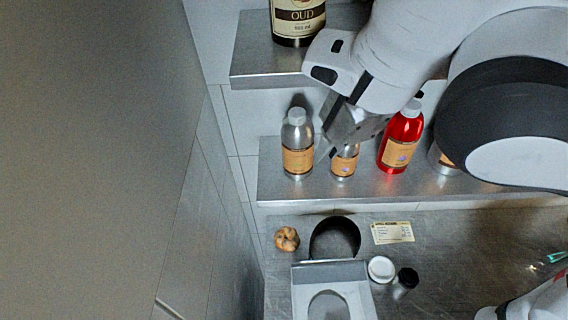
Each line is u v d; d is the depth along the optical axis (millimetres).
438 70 290
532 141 186
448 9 220
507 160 200
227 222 822
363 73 302
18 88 202
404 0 233
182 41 526
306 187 683
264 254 1416
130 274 330
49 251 223
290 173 681
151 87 399
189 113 547
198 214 574
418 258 991
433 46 248
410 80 288
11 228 193
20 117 203
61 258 234
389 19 250
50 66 231
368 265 986
